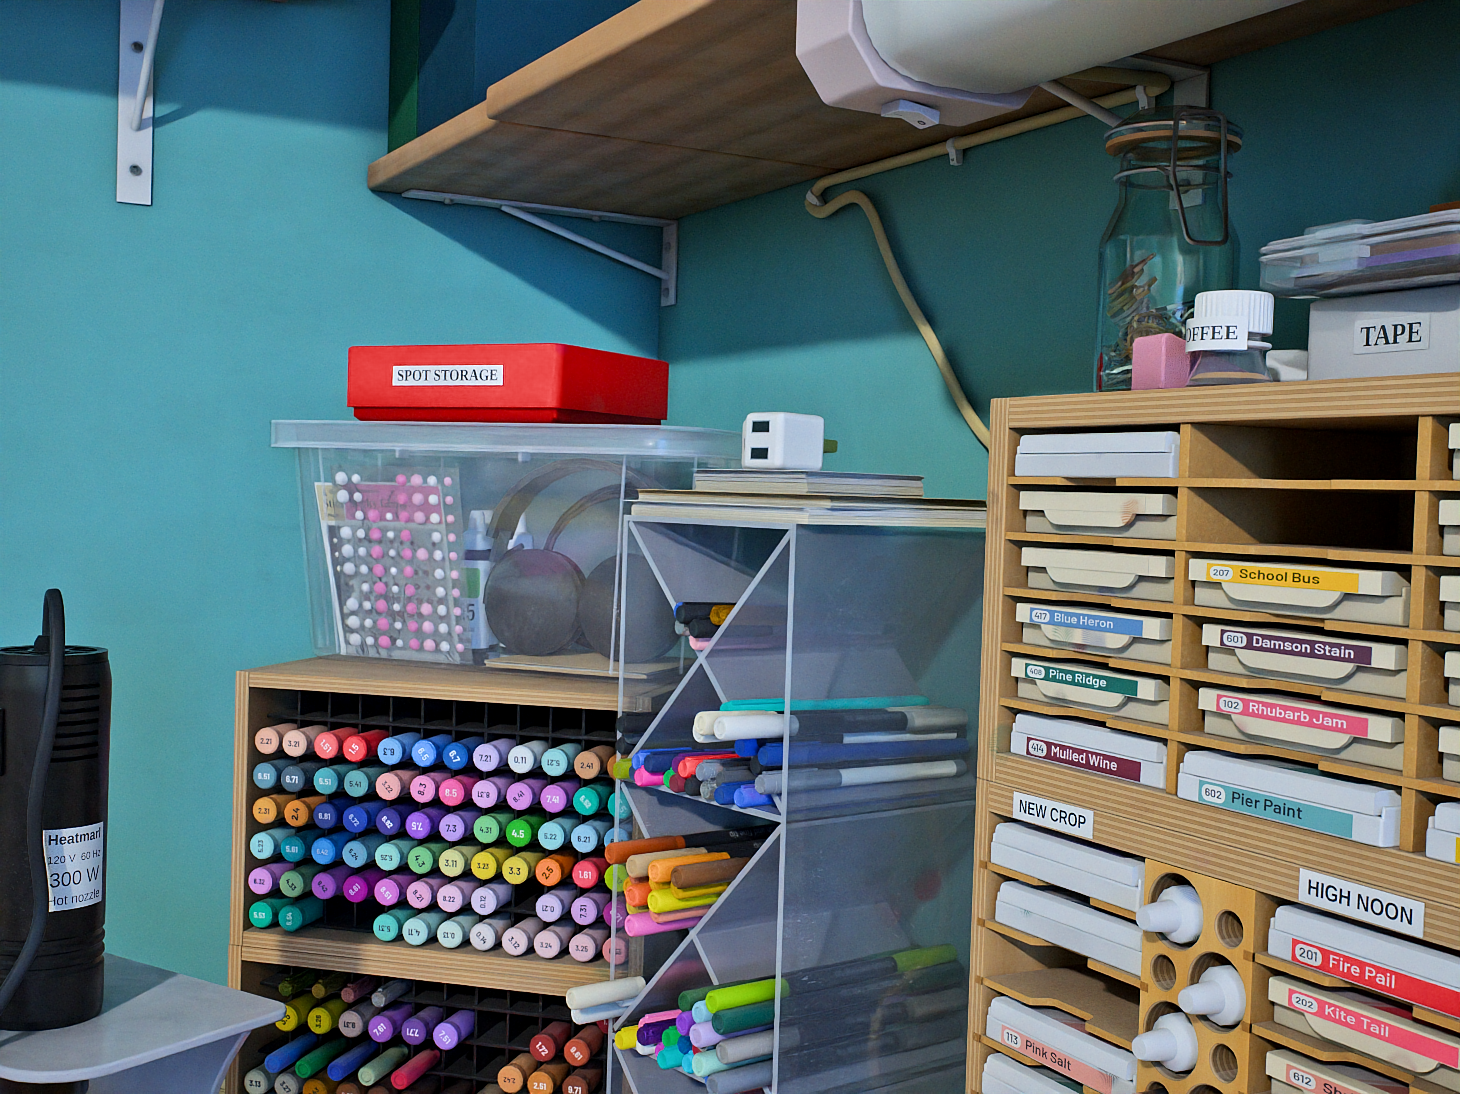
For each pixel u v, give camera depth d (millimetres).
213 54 1164
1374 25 721
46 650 709
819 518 808
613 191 1189
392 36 1208
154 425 1156
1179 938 619
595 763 951
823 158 1050
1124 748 656
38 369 1119
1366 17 717
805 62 666
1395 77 711
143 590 1157
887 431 1046
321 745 994
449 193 1216
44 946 697
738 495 856
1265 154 774
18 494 1117
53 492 1127
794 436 876
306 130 1196
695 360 1277
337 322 1213
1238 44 764
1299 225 756
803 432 880
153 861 1168
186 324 1163
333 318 1211
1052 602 730
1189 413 620
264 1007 738
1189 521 624
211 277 1170
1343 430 644
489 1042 994
